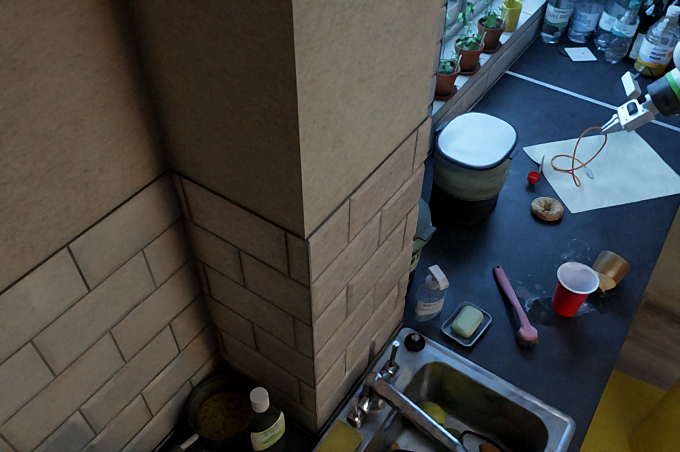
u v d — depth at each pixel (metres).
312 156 0.697
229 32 0.615
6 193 0.662
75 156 0.721
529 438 1.289
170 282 0.987
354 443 1.160
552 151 1.857
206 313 1.125
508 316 1.419
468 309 1.390
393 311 1.306
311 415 1.144
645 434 2.010
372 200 0.900
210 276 1.014
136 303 0.934
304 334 0.938
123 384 0.994
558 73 2.180
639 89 1.506
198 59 0.673
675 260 2.279
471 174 1.476
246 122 0.694
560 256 1.554
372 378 1.200
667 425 1.894
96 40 0.676
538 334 1.384
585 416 1.242
